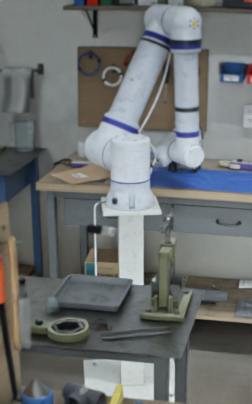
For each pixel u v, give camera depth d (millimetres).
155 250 4228
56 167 3752
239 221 3467
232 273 4219
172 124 3897
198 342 3998
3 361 1749
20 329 1733
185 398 2530
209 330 4125
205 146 3939
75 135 4014
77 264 4334
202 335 4071
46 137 4040
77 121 3979
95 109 3919
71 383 1827
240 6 3429
